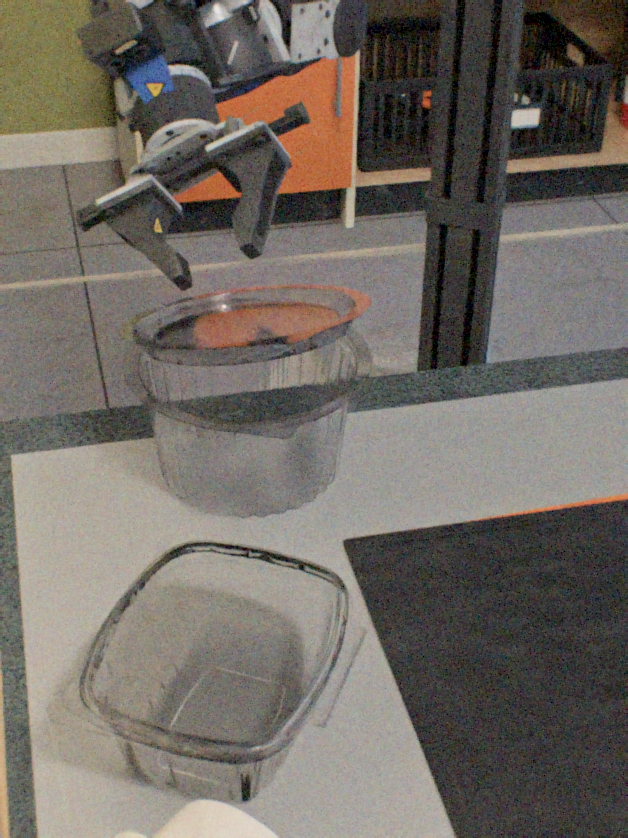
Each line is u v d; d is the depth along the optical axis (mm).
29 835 581
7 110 3067
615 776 609
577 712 642
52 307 2578
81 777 608
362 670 667
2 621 695
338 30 1050
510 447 833
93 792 600
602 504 781
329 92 2678
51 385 2342
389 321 2549
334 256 2776
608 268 2747
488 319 1228
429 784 607
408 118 2804
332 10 1039
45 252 2775
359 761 618
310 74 2646
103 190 3042
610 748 623
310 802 597
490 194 1115
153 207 851
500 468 814
